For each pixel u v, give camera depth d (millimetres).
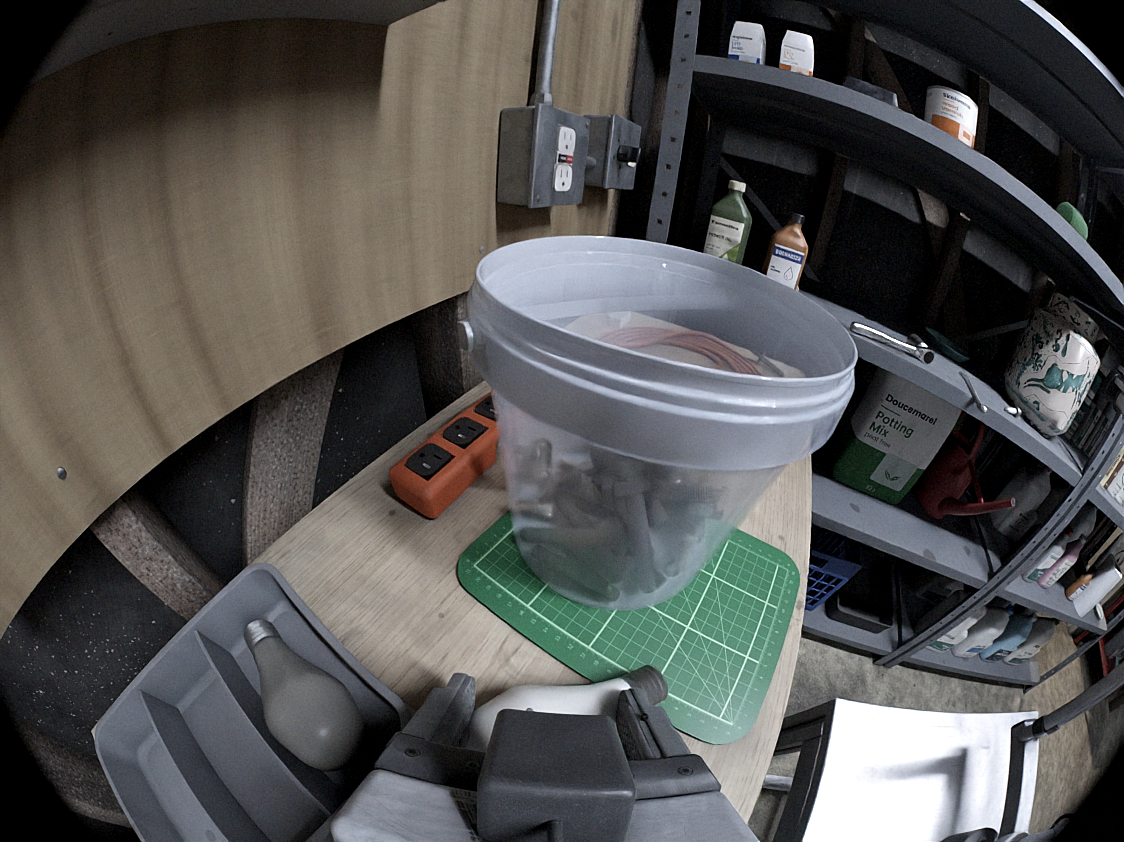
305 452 331
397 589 227
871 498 745
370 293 256
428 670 185
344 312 241
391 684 172
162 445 132
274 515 308
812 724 246
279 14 72
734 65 364
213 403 164
